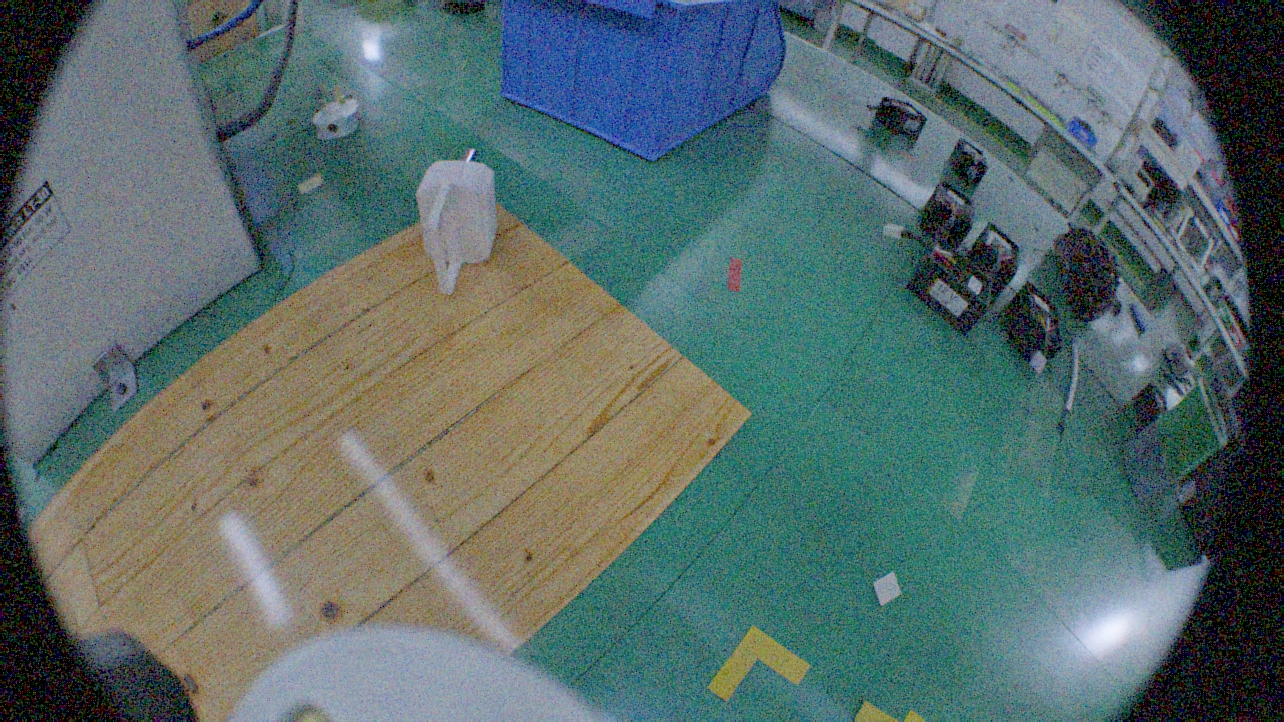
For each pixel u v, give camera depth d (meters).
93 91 0.093
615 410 0.248
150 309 0.200
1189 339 1.434
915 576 0.207
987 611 0.191
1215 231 1.817
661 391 0.259
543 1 0.347
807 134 0.506
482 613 0.176
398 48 0.546
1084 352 0.365
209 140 0.184
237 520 0.172
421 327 0.262
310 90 0.451
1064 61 2.830
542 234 0.325
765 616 0.191
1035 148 2.116
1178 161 1.187
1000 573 0.207
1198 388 0.180
